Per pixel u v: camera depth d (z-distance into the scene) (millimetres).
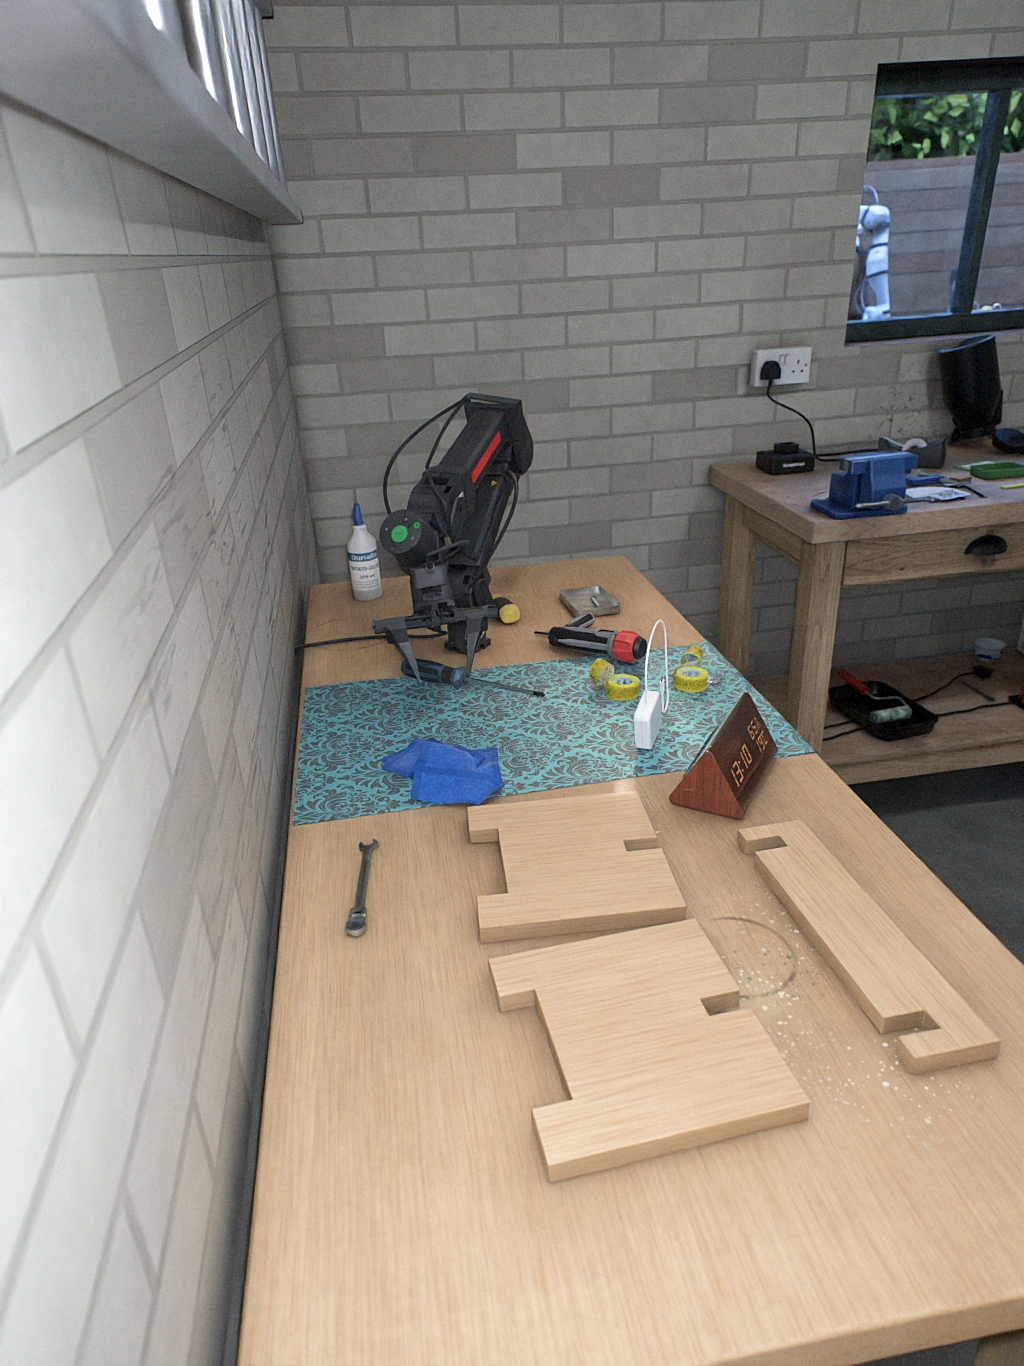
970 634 2840
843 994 754
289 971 805
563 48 2003
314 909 880
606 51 2020
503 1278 561
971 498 2024
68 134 538
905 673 2695
